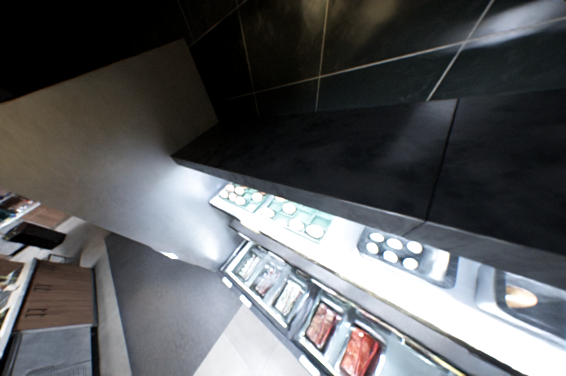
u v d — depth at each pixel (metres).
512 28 0.221
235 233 1.121
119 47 0.742
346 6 0.294
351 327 0.768
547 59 0.223
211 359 1.466
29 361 1.398
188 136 0.553
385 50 0.305
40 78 0.661
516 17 0.214
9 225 4.497
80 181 0.390
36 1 0.326
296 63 0.412
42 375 1.384
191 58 0.460
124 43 0.726
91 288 2.526
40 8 0.346
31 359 1.417
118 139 0.411
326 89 0.415
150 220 0.578
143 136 0.451
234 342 1.495
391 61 0.311
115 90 0.370
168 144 0.513
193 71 0.478
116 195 0.462
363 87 0.367
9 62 0.469
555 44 0.213
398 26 0.276
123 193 0.473
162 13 0.540
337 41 0.336
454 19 0.241
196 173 0.645
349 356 0.748
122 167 0.444
